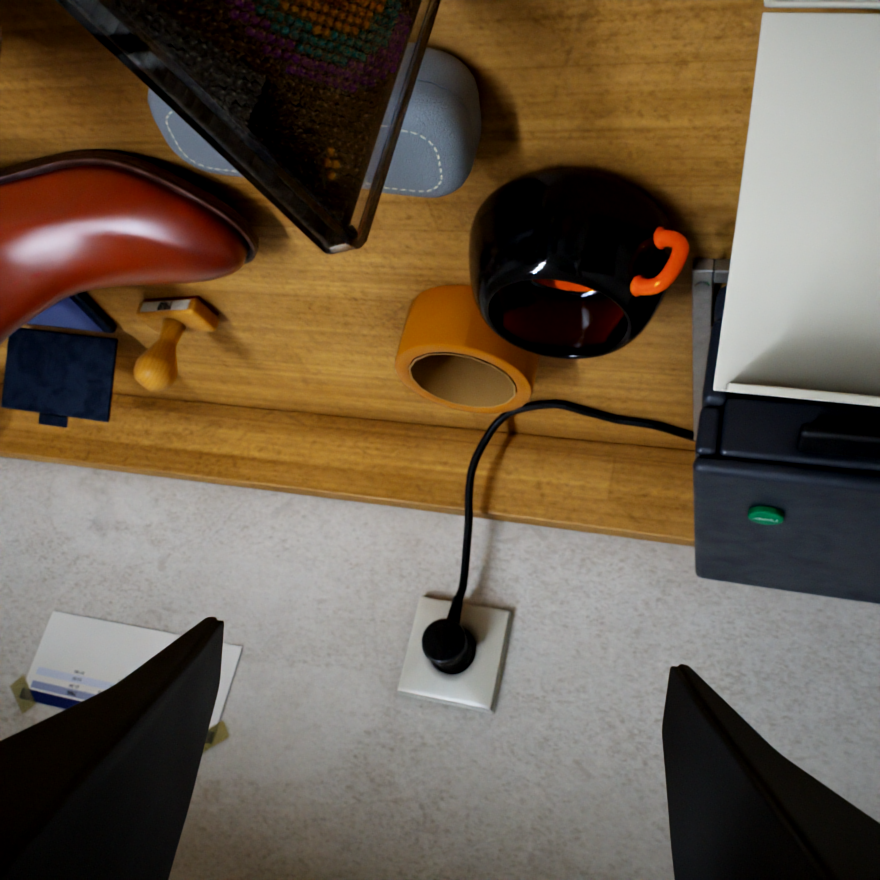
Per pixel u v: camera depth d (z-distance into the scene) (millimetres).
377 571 797
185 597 837
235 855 724
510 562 768
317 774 735
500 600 756
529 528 777
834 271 290
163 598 843
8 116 543
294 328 711
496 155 477
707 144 437
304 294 658
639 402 693
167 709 119
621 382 670
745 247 297
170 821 125
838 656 671
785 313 295
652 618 718
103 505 907
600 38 394
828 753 646
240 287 671
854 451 454
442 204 524
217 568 841
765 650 686
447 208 527
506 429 796
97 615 853
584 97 427
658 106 422
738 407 489
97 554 883
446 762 712
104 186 543
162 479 902
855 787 632
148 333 784
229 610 819
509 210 467
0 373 963
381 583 791
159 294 712
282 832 722
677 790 134
